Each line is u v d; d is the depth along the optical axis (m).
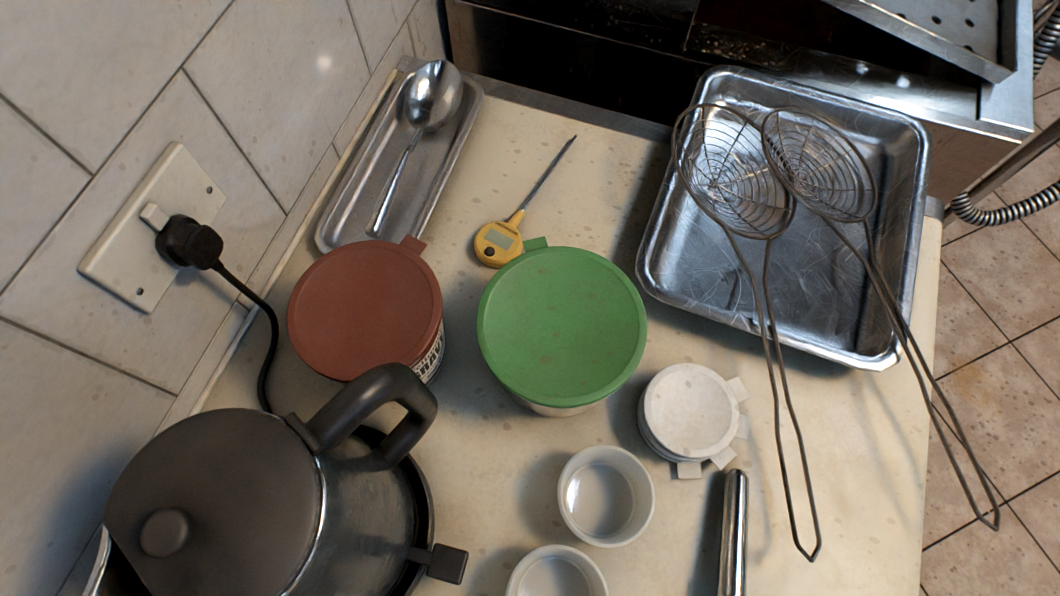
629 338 0.487
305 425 0.331
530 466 0.531
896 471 0.531
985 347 1.522
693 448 0.501
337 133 0.648
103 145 0.377
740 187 0.654
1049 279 1.604
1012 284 1.597
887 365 0.531
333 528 0.328
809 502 0.484
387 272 0.489
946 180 0.757
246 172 0.519
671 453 0.509
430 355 0.500
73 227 0.374
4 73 0.309
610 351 0.482
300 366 0.569
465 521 0.512
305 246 0.624
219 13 0.435
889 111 0.650
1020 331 1.541
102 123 0.371
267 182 0.552
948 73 0.755
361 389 0.349
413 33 0.748
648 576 0.495
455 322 0.589
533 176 0.663
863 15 0.683
